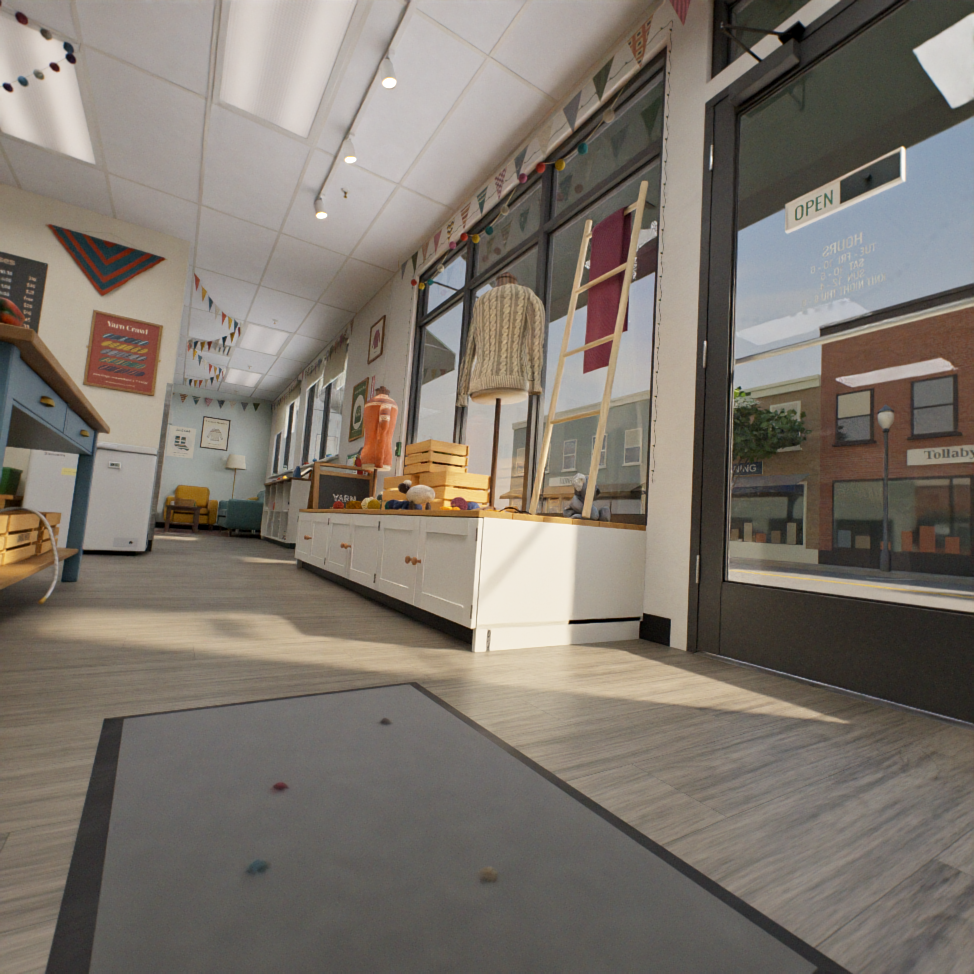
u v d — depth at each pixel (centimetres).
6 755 75.7
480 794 72.7
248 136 328.6
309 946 44.9
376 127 313.6
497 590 164.3
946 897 58.4
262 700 104.5
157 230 447.7
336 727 92.7
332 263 484.2
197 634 157.3
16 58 281.7
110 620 168.0
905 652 129.7
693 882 57.0
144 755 77.3
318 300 567.8
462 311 372.8
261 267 501.7
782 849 65.6
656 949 47.3
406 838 61.4
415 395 441.1
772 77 175.7
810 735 107.1
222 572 321.8
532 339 229.7
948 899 58.1
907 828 72.8
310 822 63.2
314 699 106.2
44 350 126.7
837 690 142.1
